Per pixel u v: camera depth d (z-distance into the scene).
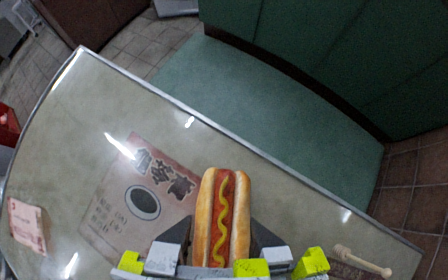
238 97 0.580
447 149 0.259
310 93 0.607
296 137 0.559
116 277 0.083
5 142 0.661
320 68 0.509
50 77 1.039
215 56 0.618
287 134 0.559
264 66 0.621
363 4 0.246
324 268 0.092
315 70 0.530
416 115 0.364
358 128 0.588
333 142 0.564
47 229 0.171
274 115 0.573
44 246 0.159
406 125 0.426
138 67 1.092
